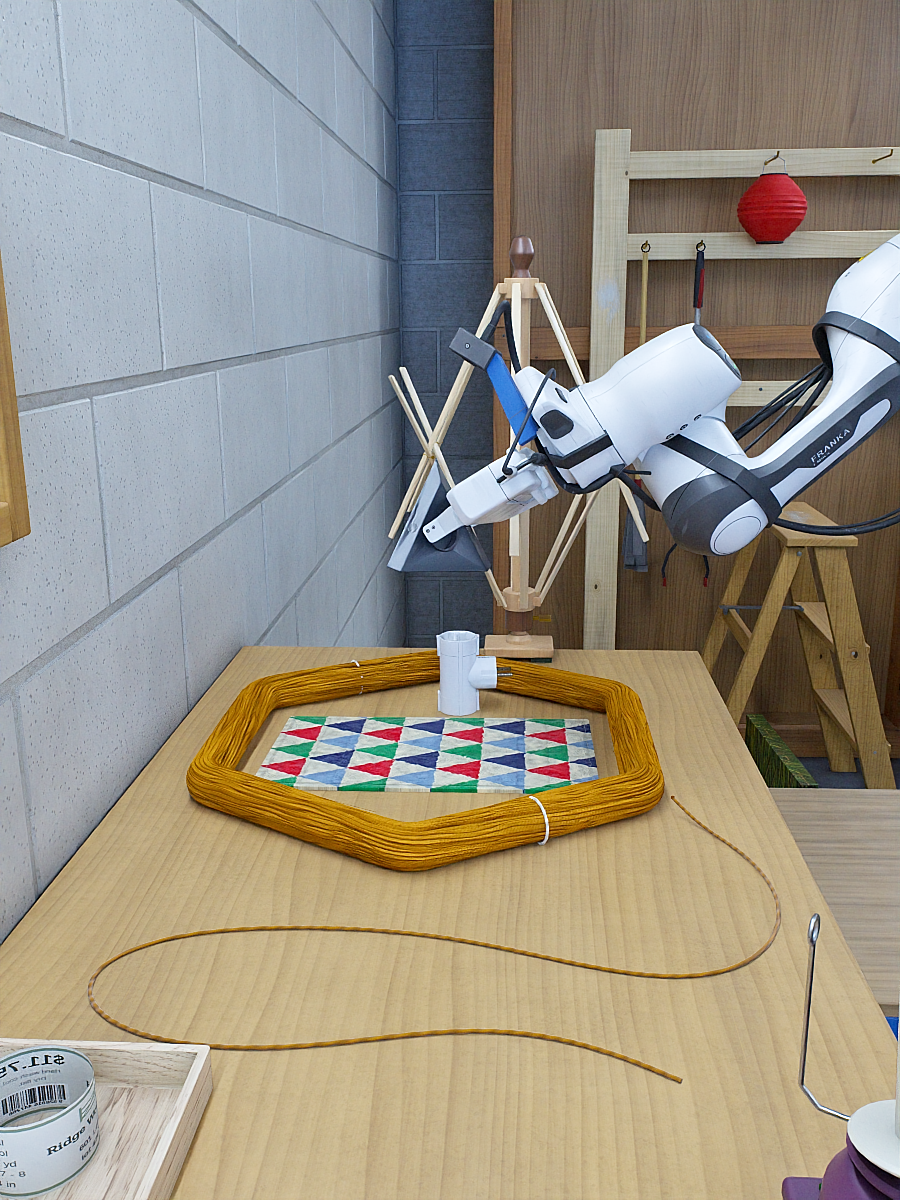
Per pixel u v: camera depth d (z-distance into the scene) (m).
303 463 1.921
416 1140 0.603
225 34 1.395
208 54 1.314
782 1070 0.656
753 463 0.996
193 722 1.214
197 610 1.284
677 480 1.014
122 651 1.041
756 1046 0.677
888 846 1.316
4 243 0.798
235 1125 0.615
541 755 1.107
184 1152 0.589
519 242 1.295
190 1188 0.572
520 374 0.993
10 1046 0.640
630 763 1.013
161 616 1.153
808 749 3.164
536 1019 0.704
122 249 1.034
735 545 1.017
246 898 0.852
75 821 0.934
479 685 1.224
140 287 1.083
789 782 2.357
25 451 0.834
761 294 2.983
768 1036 0.686
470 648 1.212
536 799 0.929
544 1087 0.643
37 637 0.857
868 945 1.114
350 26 2.396
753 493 0.983
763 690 3.268
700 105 2.872
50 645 0.880
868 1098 0.632
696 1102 0.630
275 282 1.677
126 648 1.051
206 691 1.323
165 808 1.006
